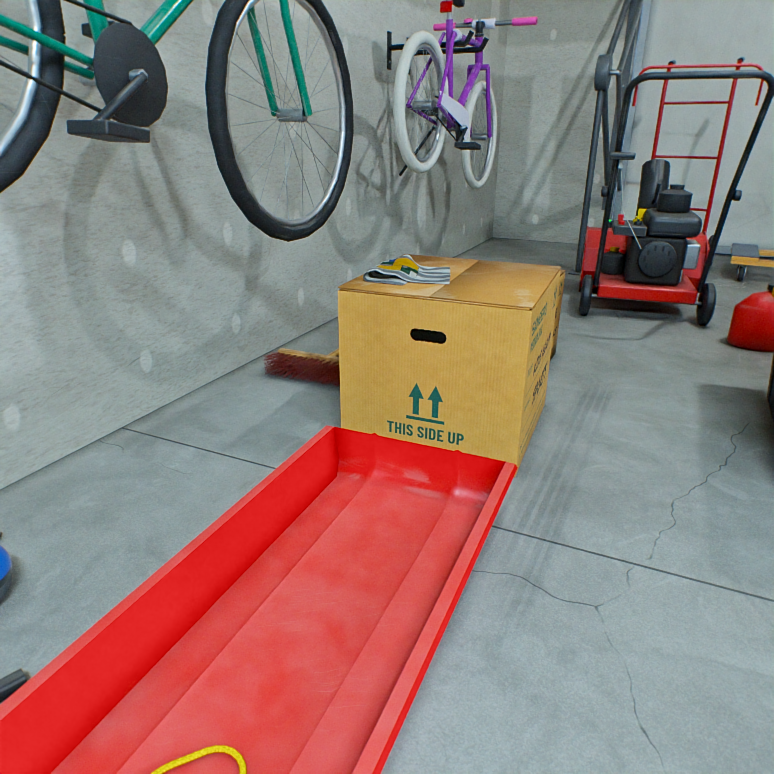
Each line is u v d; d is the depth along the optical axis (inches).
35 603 41.79
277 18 78.71
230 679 35.81
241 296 81.64
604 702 34.78
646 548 47.69
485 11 148.62
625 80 158.97
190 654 37.50
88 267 59.42
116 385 65.01
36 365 56.17
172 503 53.08
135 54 42.99
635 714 34.07
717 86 151.03
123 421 66.72
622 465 59.57
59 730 31.09
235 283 80.05
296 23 82.45
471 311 53.15
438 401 57.49
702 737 32.80
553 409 71.53
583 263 117.00
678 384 78.86
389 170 115.64
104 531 49.33
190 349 74.42
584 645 38.64
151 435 64.87
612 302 116.78
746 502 53.72
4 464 54.96
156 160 64.77
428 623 34.31
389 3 104.74
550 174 174.94
